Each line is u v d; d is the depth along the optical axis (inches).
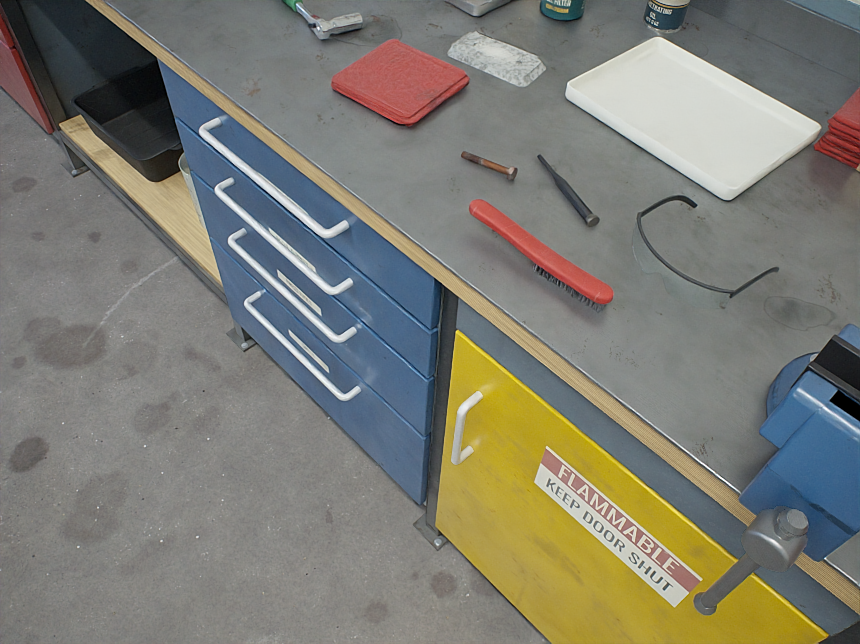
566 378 32.05
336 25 45.45
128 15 46.96
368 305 44.45
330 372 56.90
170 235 74.67
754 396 30.01
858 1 42.70
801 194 38.00
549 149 39.70
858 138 38.15
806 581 28.09
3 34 76.30
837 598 27.29
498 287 33.33
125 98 84.90
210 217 58.04
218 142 44.35
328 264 45.58
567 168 38.74
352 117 40.95
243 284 61.28
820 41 45.01
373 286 42.51
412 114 40.29
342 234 41.71
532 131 40.65
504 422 39.50
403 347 44.00
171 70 47.32
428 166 38.50
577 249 35.00
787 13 45.55
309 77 43.25
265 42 45.47
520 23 47.80
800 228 36.39
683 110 42.05
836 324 32.56
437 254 34.51
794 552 22.68
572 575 43.86
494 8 48.60
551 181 38.05
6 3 73.20
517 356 34.89
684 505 31.36
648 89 43.26
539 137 40.33
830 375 22.41
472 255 34.54
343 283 44.03
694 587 34.23
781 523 22.14
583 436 34.35
